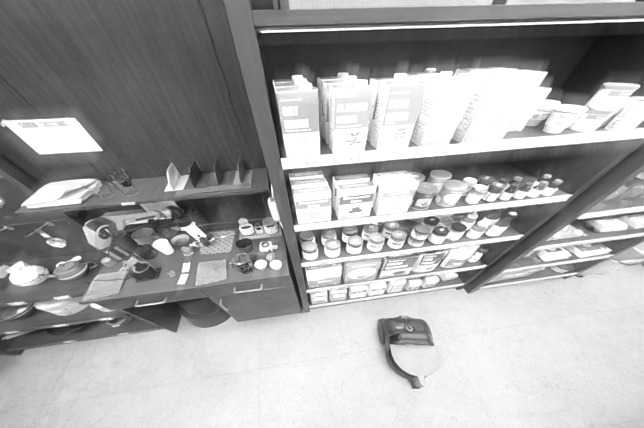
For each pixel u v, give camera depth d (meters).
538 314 1.689
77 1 0.585
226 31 0.673
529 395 1.317
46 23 0.608
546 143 0.726
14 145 0.836
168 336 1.634
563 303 1.751
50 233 1.178
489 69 0.628
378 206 0.879
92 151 0.895
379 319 1.575
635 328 1.593
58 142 0.848
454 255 1.395
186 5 0.619
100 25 0.625
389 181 0.808
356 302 1.799
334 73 0.792
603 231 1.323
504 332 1.595
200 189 0.916
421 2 0.444
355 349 1.534
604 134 0.728
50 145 0.852
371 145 0.699
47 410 1.321
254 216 1.333
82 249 1.312
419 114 0.653
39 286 1.162
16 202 1.004
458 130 0.691
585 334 1.571
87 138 0.852
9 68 0.667
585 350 1.493
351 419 1.255
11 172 0.874
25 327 1.291
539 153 1.082
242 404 1.319
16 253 1.258
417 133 0.676
